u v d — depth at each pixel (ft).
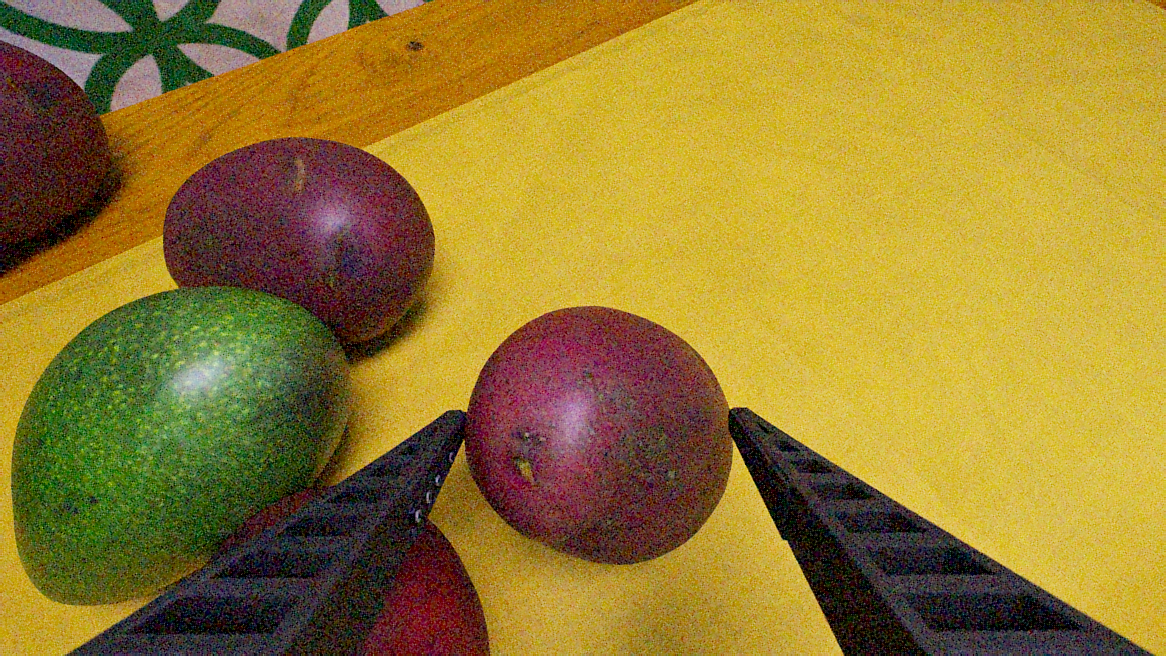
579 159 0.855
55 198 0.670
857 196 0.849
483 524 0.576
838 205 0.837
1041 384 0.699
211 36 0.864
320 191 0.517
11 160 0.618
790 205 0.831
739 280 0.755
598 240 0.776
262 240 0.509
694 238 0.788
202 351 0.392
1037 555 0.592
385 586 0.286
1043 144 0.936
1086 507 0.622
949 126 0.946
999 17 1.131
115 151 0.812
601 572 0.559
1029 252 0.811
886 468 0.632
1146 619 0.566
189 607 0.226
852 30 1.077
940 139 0.928
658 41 1.023
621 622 0.537
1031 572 0.583
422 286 0.600
